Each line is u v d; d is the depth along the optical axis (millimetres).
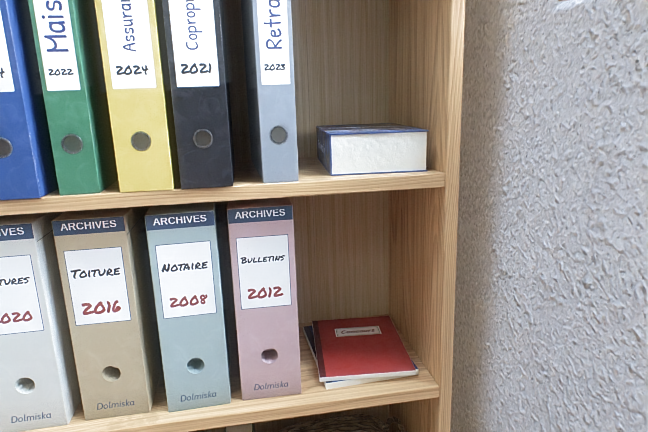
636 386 539
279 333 787
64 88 627
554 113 646
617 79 535
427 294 855
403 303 995
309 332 1008
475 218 890
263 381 803
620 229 546
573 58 602
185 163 667
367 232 1057
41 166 656
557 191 651
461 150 927
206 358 772
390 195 1031
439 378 826
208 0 625
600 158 568
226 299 1037
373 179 724
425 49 785
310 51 950
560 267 656
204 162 671
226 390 792
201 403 788
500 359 835
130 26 620
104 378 758
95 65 692
